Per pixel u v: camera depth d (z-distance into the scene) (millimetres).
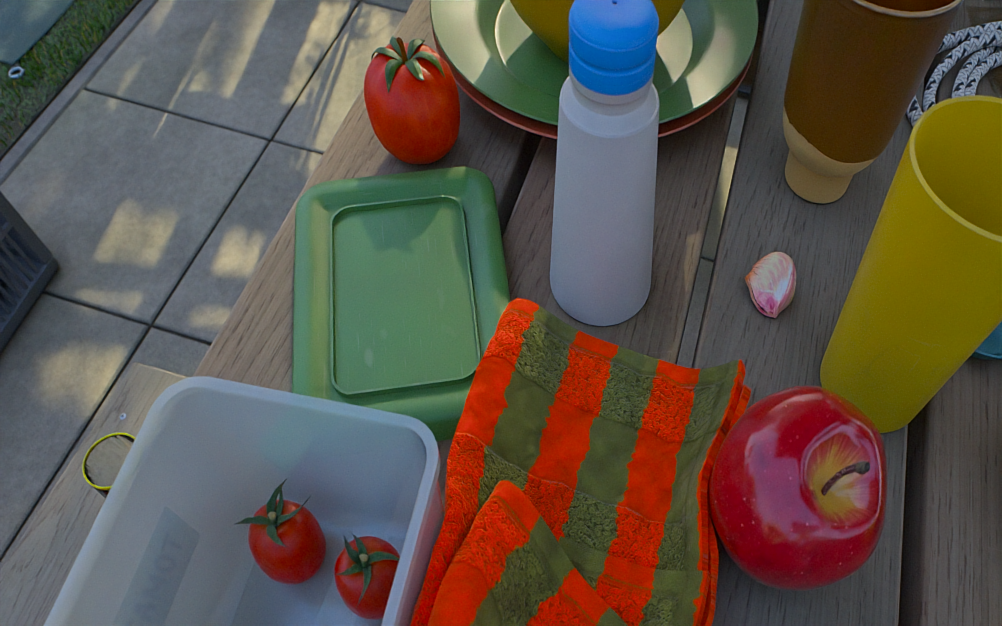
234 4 1669
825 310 317
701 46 367
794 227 338
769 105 376
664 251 329
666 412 280
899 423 282
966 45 385
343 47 1616
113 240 1345
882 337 246
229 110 1513
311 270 297
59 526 593
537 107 331
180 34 1614
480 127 360
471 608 204
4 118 1473
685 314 315
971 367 306
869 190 351
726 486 218
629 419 278
